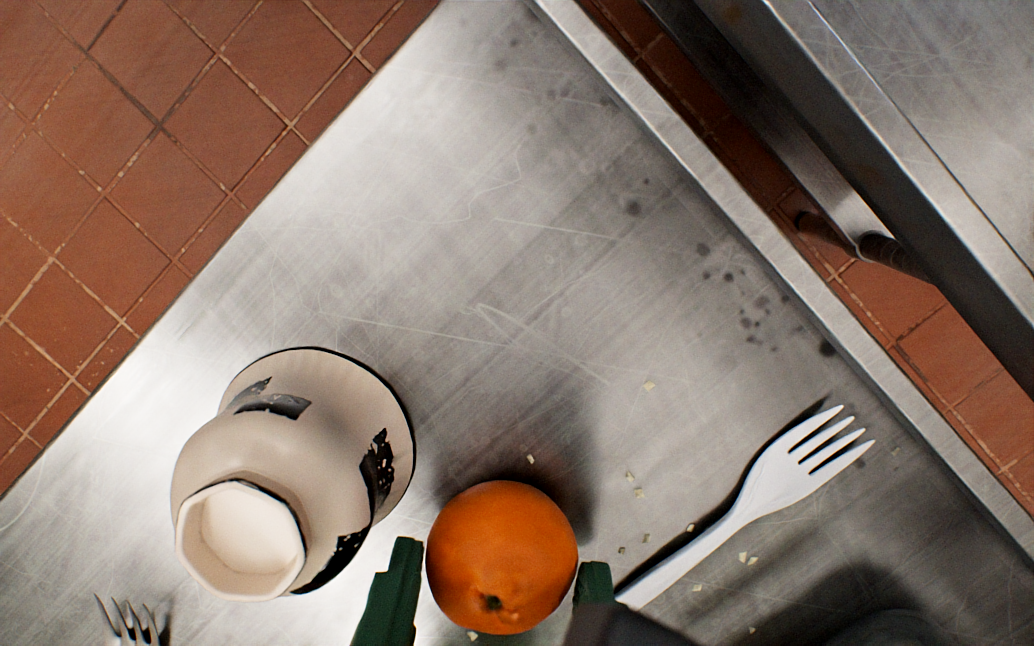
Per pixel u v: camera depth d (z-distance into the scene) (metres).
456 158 0.254
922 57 0.245
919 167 0.226
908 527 0.282
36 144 1.130
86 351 1.221
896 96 0.249
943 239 0.244
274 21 1.059
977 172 0.254
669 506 0.285
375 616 0.218
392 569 0.241
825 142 0.271
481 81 0.246
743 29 0.249
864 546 0.285
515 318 0.268
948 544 0.283
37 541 0.308
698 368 0.269
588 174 0.253
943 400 1.157
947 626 0.293
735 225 0.233
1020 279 0.234
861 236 0.857
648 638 0.105
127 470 0.296
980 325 0.284
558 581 0.250
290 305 0.272
